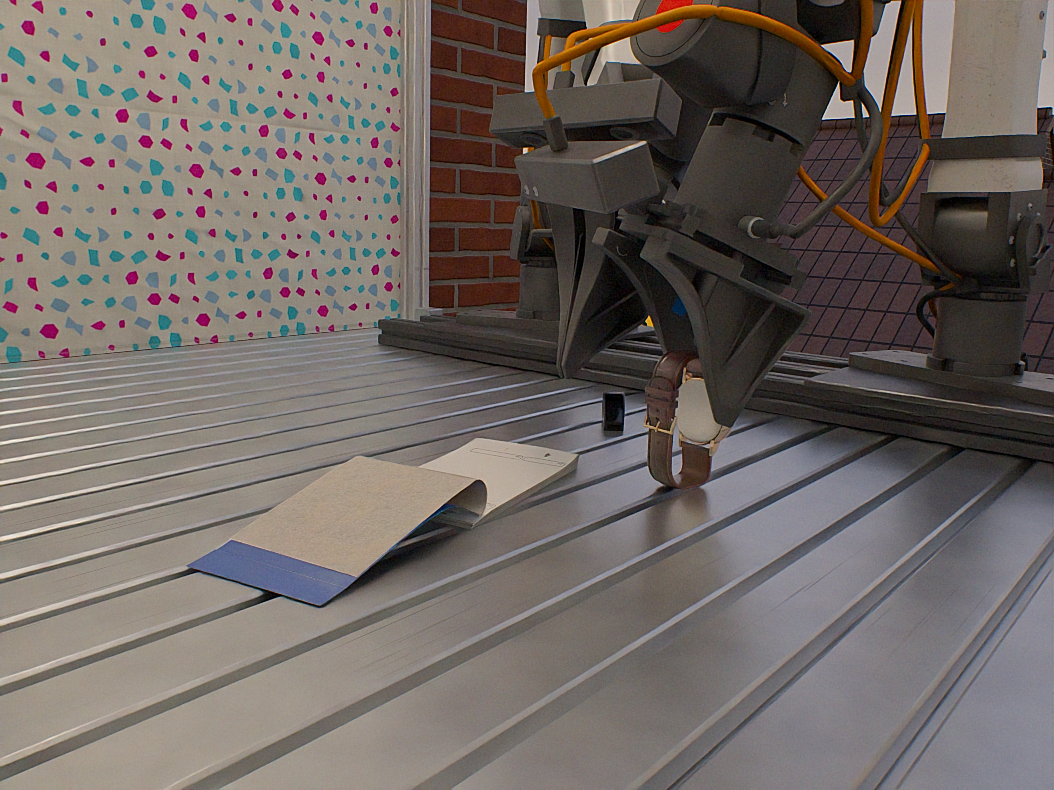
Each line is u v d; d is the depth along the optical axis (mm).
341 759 251
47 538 411
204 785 244
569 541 426
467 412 708
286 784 239
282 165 1061
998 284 657
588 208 423
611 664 313
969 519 512
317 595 354
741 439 637
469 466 528
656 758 256
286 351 978
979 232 632
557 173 445
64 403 691
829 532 465
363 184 1157
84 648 310
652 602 360
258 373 841
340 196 1132
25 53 832
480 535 430
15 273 854
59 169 870
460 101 1852
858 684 300
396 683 296
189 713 272
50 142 860
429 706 279
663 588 374
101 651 311
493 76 1913
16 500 462
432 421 666
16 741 255
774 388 720
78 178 885
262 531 405
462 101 1857
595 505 481
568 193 442
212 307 1019
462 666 305
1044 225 635
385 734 264
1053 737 272
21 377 792
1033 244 633
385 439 609
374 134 1158
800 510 482
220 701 279
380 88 1155
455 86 1836
